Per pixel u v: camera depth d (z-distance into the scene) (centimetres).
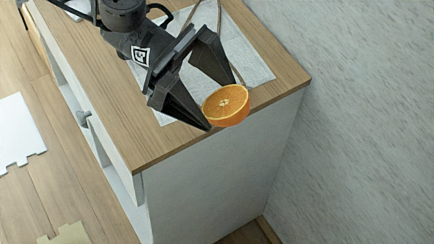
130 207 156.4
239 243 157.4
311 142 108.5
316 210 120.8
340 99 91.6
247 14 106.4
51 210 164.0
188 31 68.4
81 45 101.4
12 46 205.8
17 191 167.9
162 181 97.0
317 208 119.9
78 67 98.1
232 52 100.0
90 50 100.6
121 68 97.9
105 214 163.1
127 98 93.7
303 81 95.9
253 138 105.6
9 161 173.5
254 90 94.7
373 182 93.4
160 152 86.9
